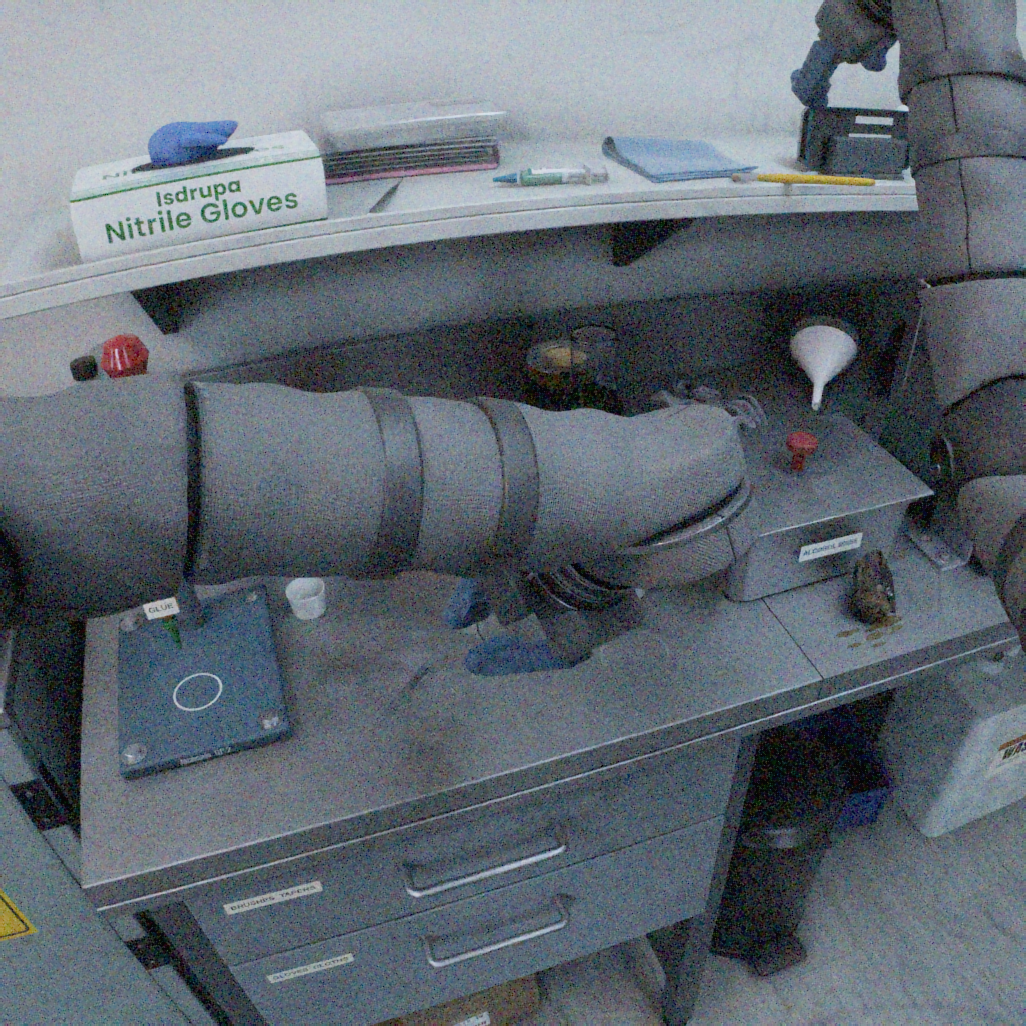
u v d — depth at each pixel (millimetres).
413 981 895
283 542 302
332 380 1030
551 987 1446
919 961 1529
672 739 784
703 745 807
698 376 1242
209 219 656
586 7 888
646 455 392
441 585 877
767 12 971
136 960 904
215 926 699
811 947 1540
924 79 451
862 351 1356
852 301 1287
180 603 757
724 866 1071
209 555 288
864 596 866
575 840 841
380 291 1017
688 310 1183
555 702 777
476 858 792
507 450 346
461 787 704
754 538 434
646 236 1009
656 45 950
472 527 346
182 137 644
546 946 961
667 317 1177
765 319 1245
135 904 625
